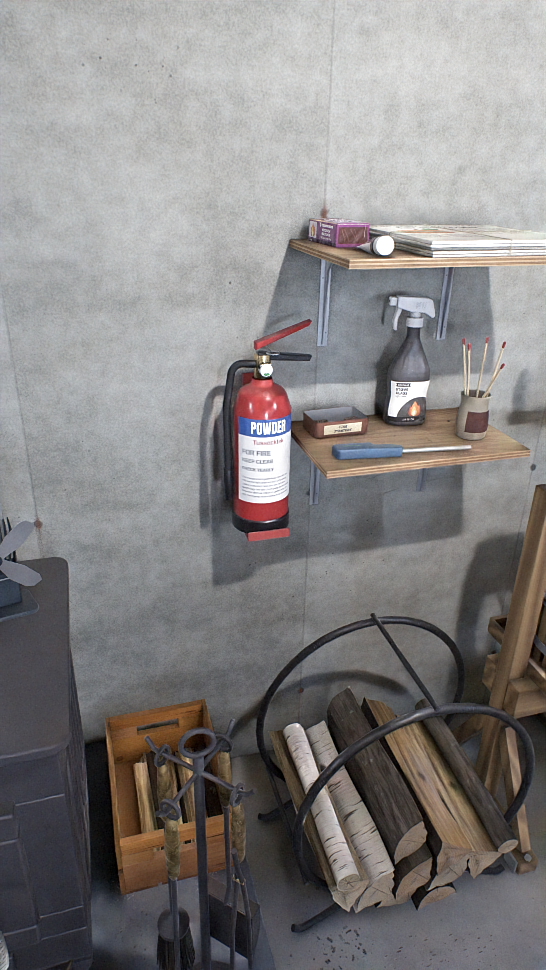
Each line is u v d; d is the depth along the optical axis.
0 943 0.928
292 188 1.243
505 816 1.466
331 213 1.283
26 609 1.102
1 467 1.314
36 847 0.957
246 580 1.599
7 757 0.842
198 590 1.573
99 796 1.533
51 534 1.405
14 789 0.899
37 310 1.209
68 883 1.007
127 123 1.123
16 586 1.104
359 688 1.869
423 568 1.744
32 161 1.108
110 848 1.418
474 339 1.492
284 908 1.476
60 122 1.096
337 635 1.463
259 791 1.751
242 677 1.729
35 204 1.136
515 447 1.336
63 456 1.340
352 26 1.156
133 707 1.669
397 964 1.377
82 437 1.334
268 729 1.837
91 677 1.593
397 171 1.285
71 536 1.420
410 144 1.270
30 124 1.085
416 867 1.345
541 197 1.392
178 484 1.439
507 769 1.573
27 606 1.109
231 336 1.332
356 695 1.878
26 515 1.372
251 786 1.765
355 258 1.026
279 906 1.480
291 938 1.419
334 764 1.225
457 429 1.376
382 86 1.212
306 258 1.307
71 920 1.045
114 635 1.560
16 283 1.180
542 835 1.651
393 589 1.746
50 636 1.052
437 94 1.245
